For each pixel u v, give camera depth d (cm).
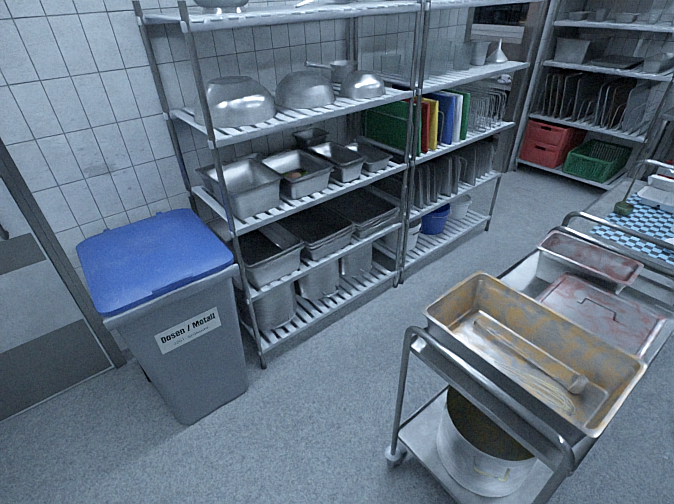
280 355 223.3
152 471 170.8
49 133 149.6
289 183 173.0
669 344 221.2
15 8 127.9
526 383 110.5
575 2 357.1
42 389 196.1
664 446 173.1
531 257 160.7
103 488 165.3
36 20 132.6
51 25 135.7
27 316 175.7
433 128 220.3
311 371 213.4
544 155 392.9
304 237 217.6
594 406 103.8
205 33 169.1
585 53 336.0
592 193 378.9
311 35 202.0
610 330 113.9
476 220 342.2
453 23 265.9
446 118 226.3
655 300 134.8
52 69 141.4
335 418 189.8
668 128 351.2
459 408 162.7
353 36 215.4
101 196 172.3
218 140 137.1
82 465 173.6
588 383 109.8
